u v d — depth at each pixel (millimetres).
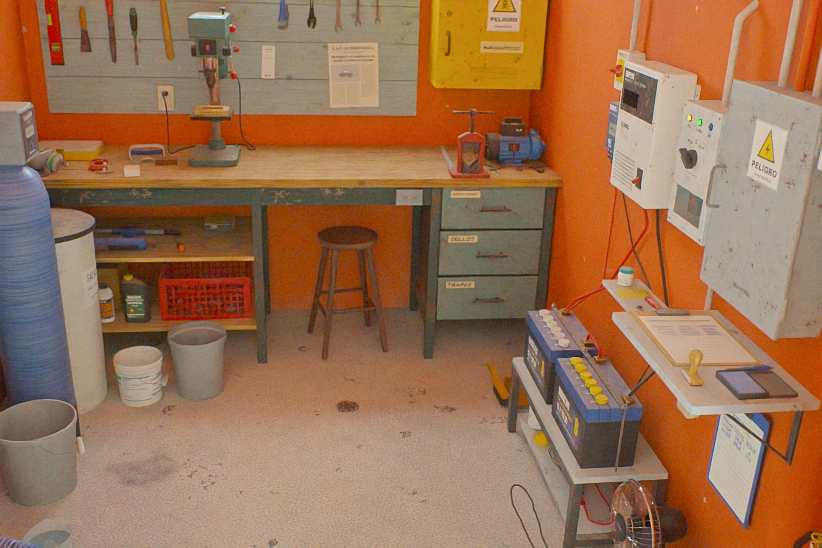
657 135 2405
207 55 3500
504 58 3789
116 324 3709
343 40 3899
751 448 2074
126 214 4098
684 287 2476
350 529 2750
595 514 2730
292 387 3620
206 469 3035
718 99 2253
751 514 2114
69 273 3127
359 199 3595
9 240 2760
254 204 3535
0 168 2733
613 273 3047
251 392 3567
